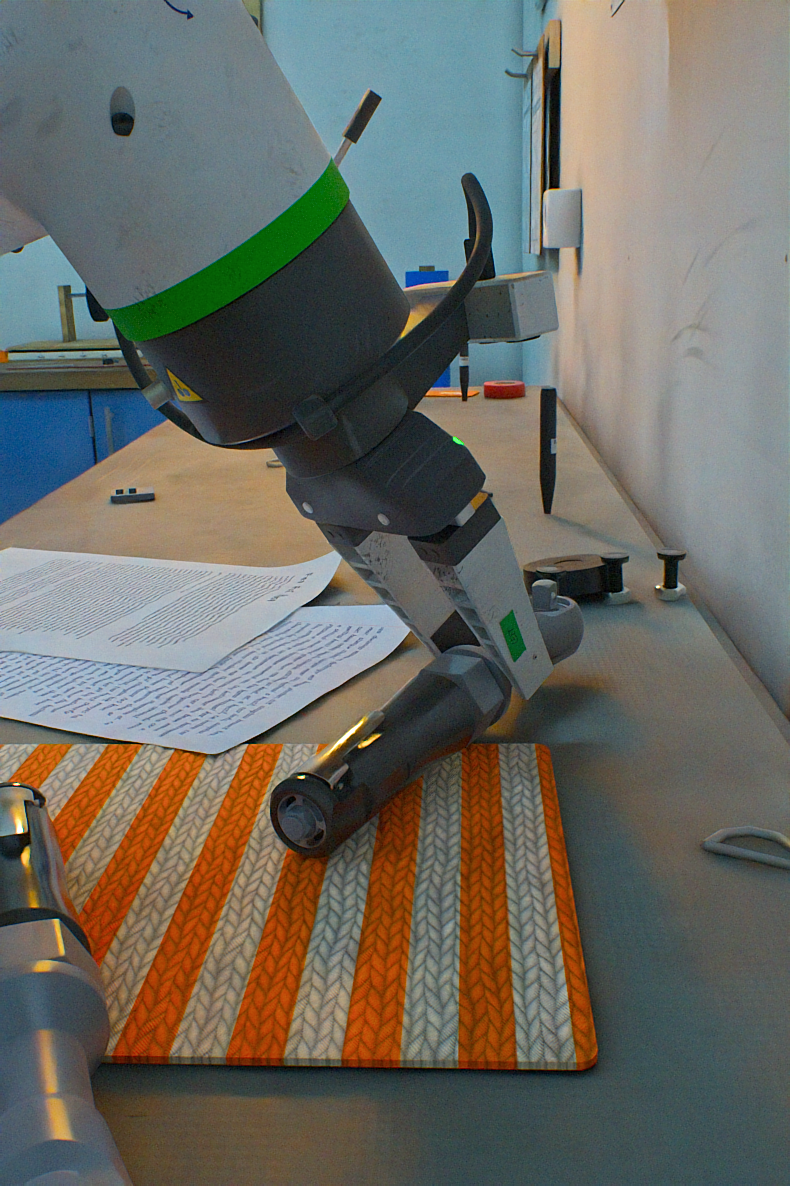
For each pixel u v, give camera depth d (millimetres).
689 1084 324
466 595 509
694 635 688
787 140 627
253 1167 299
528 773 505
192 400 449
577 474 1168
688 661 646
